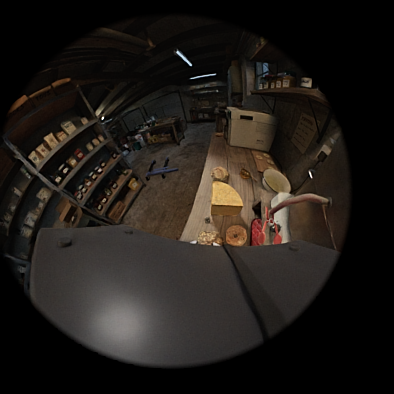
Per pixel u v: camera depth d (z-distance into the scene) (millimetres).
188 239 339
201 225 359
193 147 2282
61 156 656
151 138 2885
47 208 540
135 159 2952
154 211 1414
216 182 348
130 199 1554
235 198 278
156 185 1767
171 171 1893
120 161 1583
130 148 3726
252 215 297
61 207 729
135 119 5494
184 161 1983
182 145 2533
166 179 1786
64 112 437
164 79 1694
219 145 683
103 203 1179
